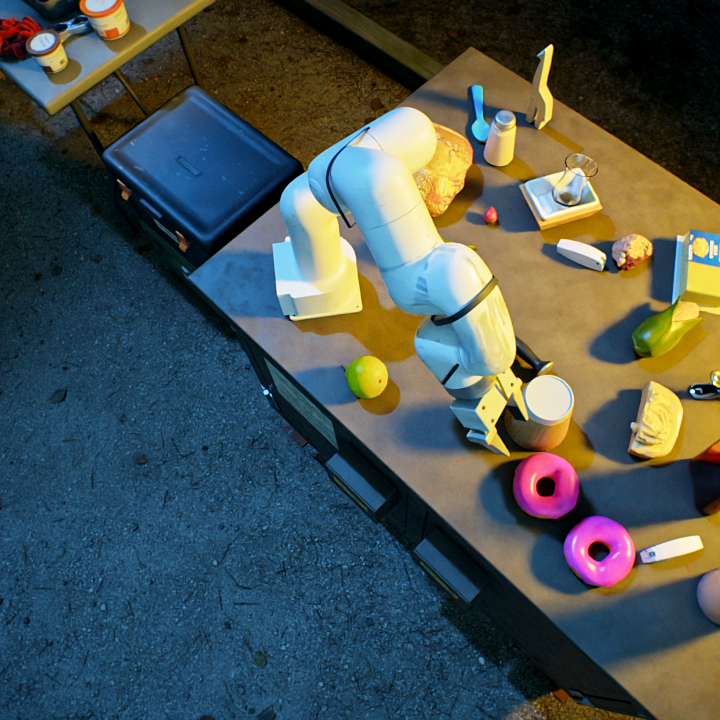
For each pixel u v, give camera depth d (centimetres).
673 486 105.6
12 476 213.5
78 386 224.7
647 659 95.9
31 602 197.3
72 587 198.1
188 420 217.3
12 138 271.8
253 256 127.8
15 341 233.3
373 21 269.6
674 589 99.4
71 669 189.1
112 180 222.8
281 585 195.0
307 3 277.2
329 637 188.5
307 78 273.8
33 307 238.3
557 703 177.9
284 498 205.2
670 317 110.6
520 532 104.4
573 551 99.2
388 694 181.6
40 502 209.5
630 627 97.8
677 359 114.1
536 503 102.2
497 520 105.4
